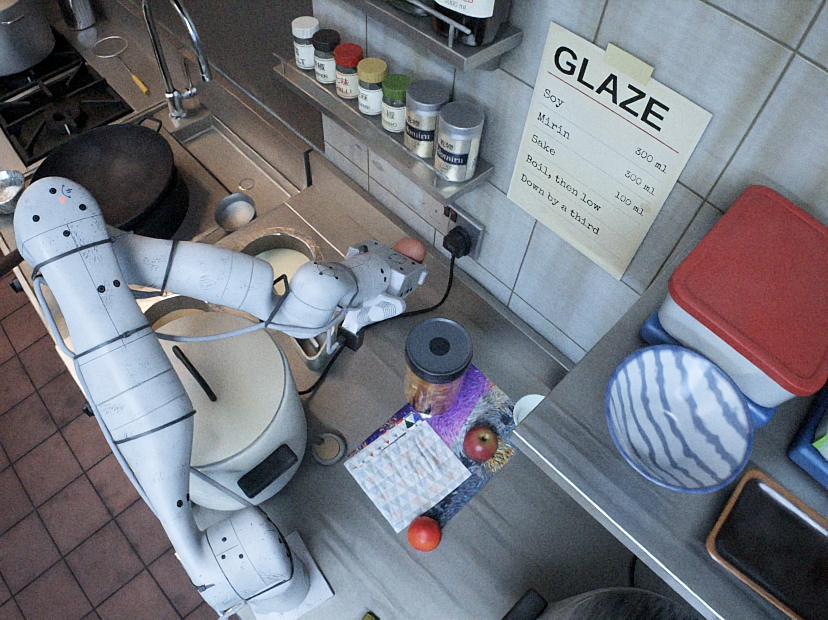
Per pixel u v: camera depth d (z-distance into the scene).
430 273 1.170
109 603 1.510
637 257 0.755
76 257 0.533
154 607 1.521
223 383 0.755
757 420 0.453
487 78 0.765
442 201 0.825
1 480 1.671
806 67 0.459
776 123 0.511
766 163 0.543
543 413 0.463
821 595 0.378
